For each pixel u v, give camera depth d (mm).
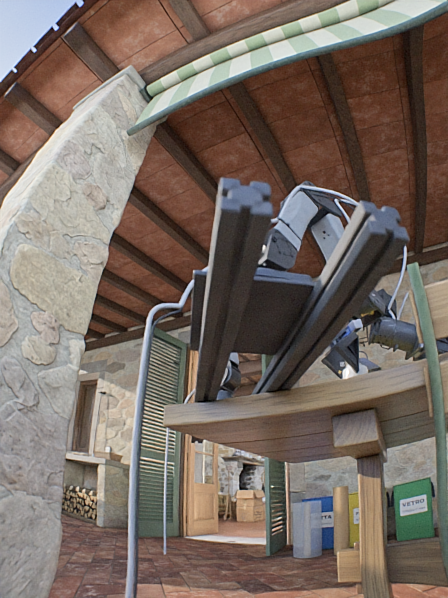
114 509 3116
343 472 2775
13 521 446
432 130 1963
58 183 809
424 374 421
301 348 413
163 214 2709
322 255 3417
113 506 3125
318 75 1623
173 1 1075
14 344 599
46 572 466
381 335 655
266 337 473
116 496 3236
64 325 753
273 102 1821
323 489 2759
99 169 994
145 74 1333
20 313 634
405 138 2074
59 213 803
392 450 2676
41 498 518
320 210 736
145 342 389
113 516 3051
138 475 326
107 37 1246
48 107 1551
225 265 278
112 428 4248
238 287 304
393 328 648
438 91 1628
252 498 5539
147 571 1437
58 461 605
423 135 1911
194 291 378
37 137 1738
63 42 1220
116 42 1283
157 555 1903
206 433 650
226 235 249
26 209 694
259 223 239
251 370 7943
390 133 2043
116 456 3594
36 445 565
